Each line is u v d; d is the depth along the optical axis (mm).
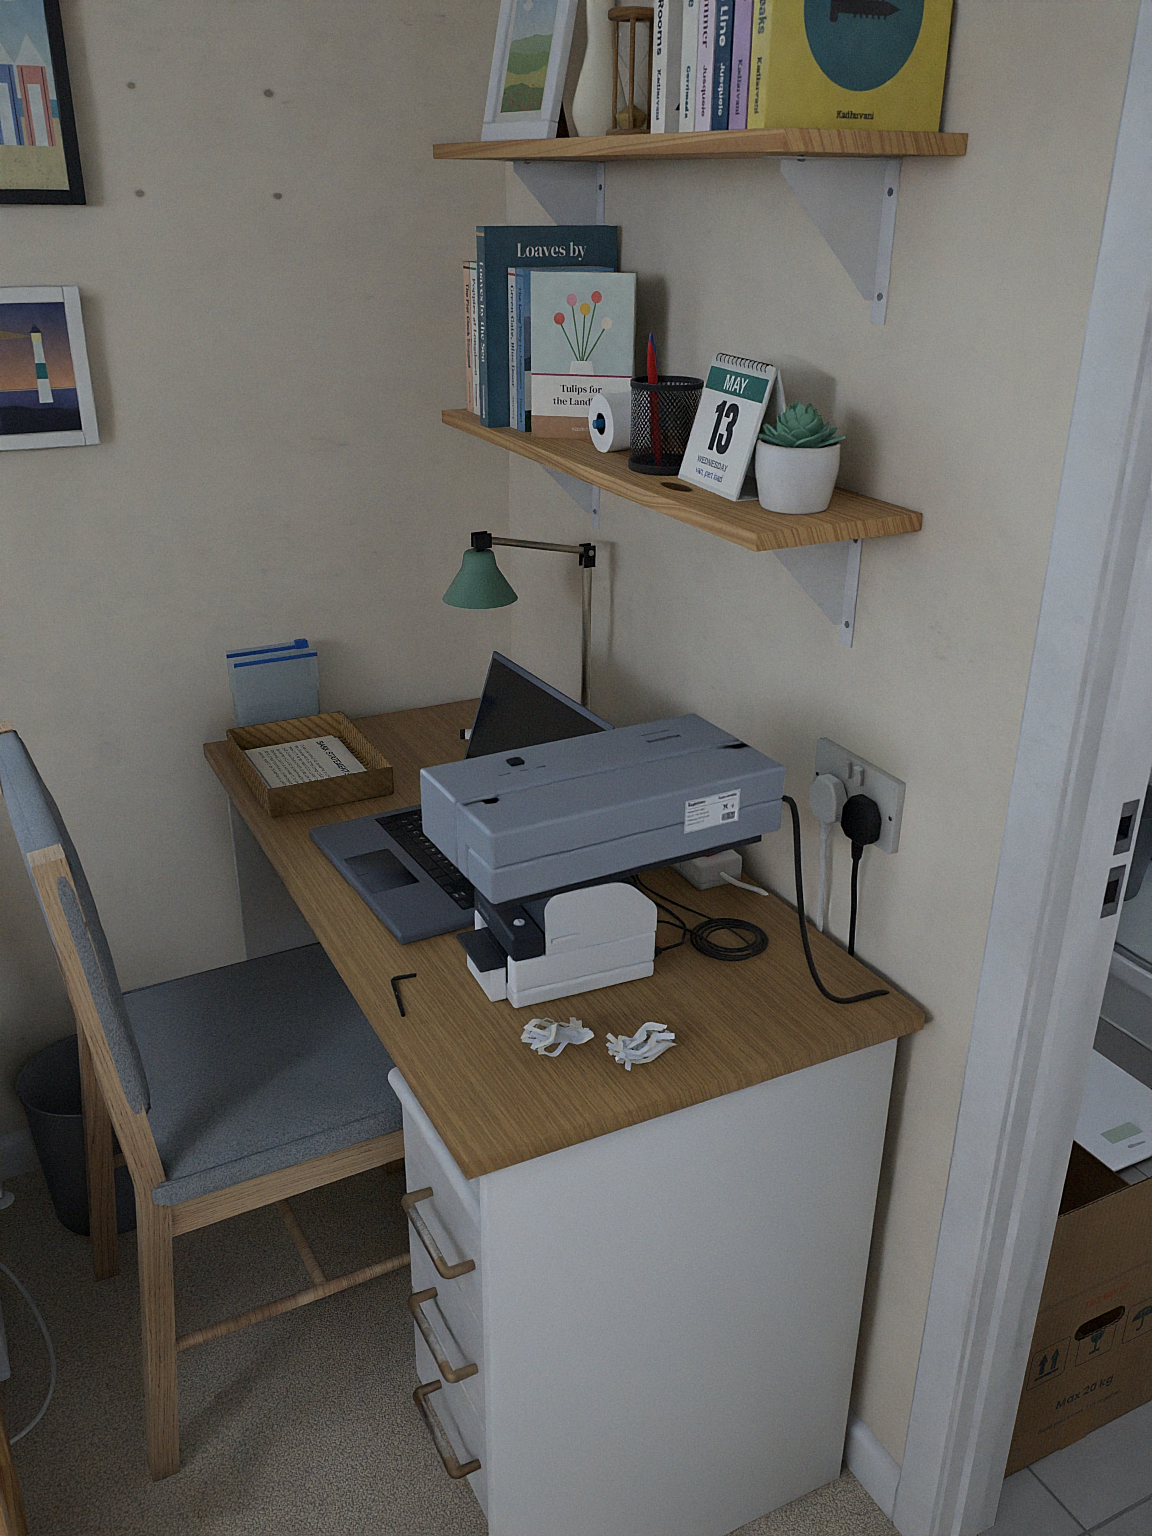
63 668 1973
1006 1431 1597
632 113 1421
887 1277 1610
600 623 1985
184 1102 1660
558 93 1577
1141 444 1071
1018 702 1238
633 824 1156
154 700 2055
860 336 1344
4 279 1749
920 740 1374
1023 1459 1737
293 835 1789
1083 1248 1602
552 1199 1286
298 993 1890
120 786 2082
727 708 1704
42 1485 1711
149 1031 1806
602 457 1556
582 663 1909
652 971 1470
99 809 2080
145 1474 1727
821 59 1108
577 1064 1330
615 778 1191
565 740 1271
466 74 1920
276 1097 1676
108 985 1424
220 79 1777
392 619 2189
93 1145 1933
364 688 2213
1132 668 1153
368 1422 1802
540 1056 1342
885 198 1273
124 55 1717
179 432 1923
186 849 2174
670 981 1471
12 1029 2152
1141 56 987
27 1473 1726
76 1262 2061
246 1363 1889
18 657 1937
